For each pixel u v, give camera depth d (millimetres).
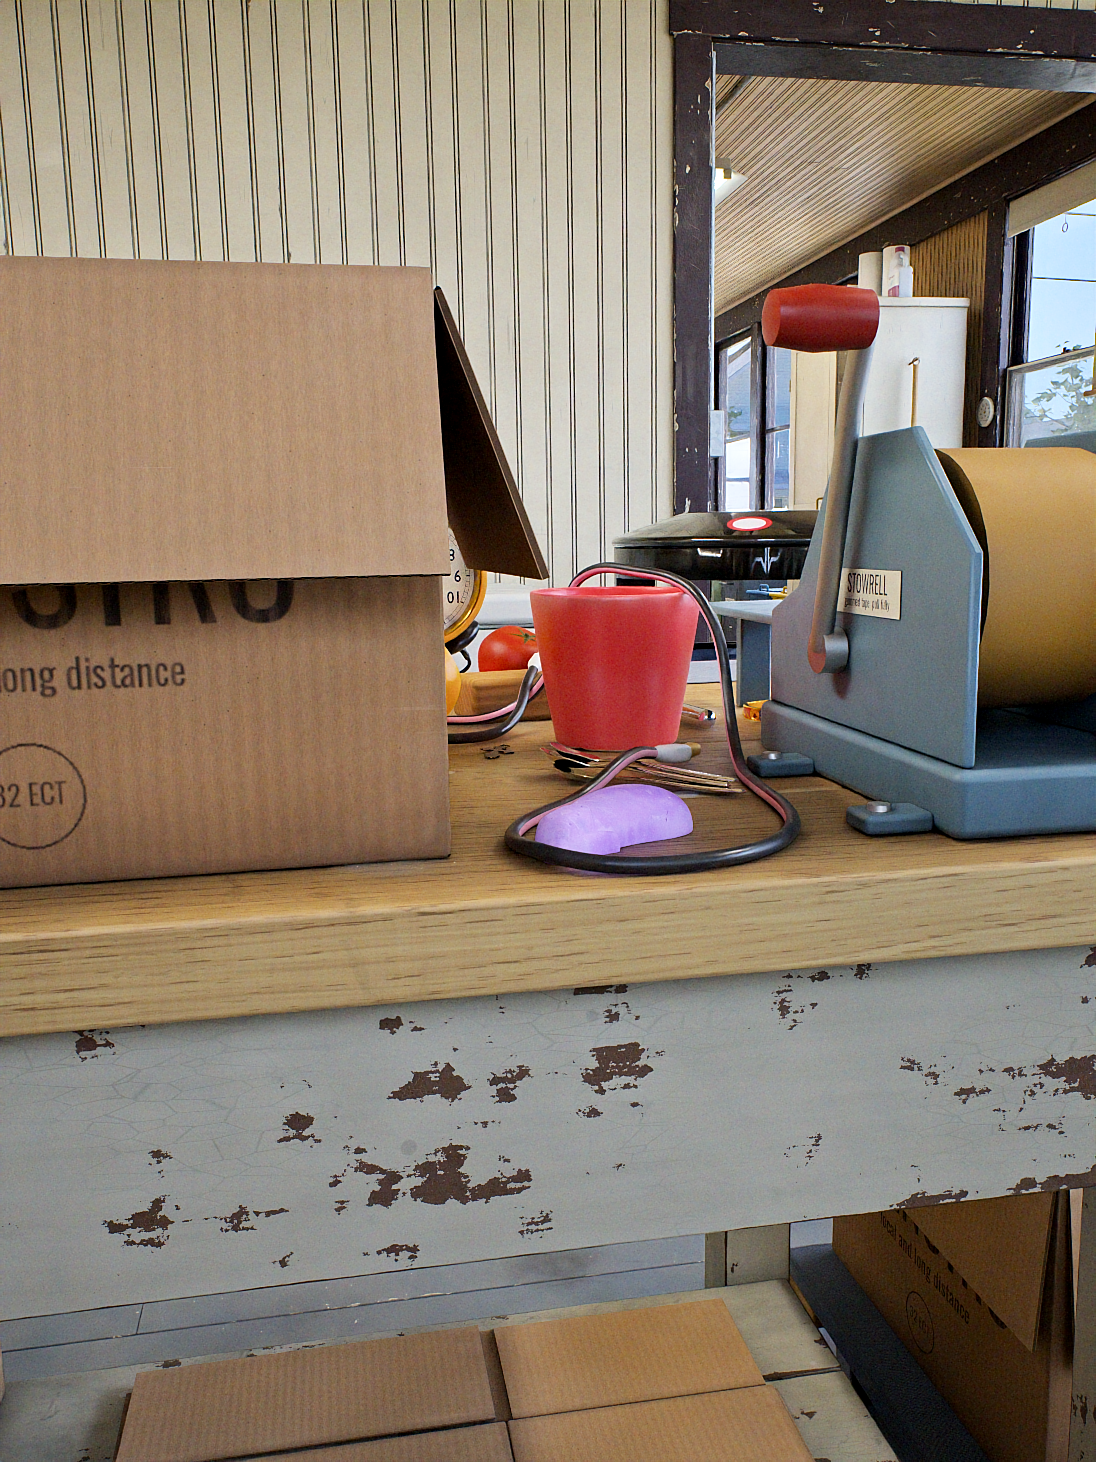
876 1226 1280
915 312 5540
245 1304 1550
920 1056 513
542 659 742
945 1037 514
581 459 2989
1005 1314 1012
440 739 485
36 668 450
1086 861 481
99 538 414
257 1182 469
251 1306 1545
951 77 3143
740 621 893
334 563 427
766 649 898
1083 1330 617
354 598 469
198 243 2754
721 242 6975
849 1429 1018
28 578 408
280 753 473
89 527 414
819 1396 1057
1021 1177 532
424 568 433
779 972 495
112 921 421
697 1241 1668
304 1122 469
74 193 2692
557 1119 488
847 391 560
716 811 571
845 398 562
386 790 483
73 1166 455
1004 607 515
